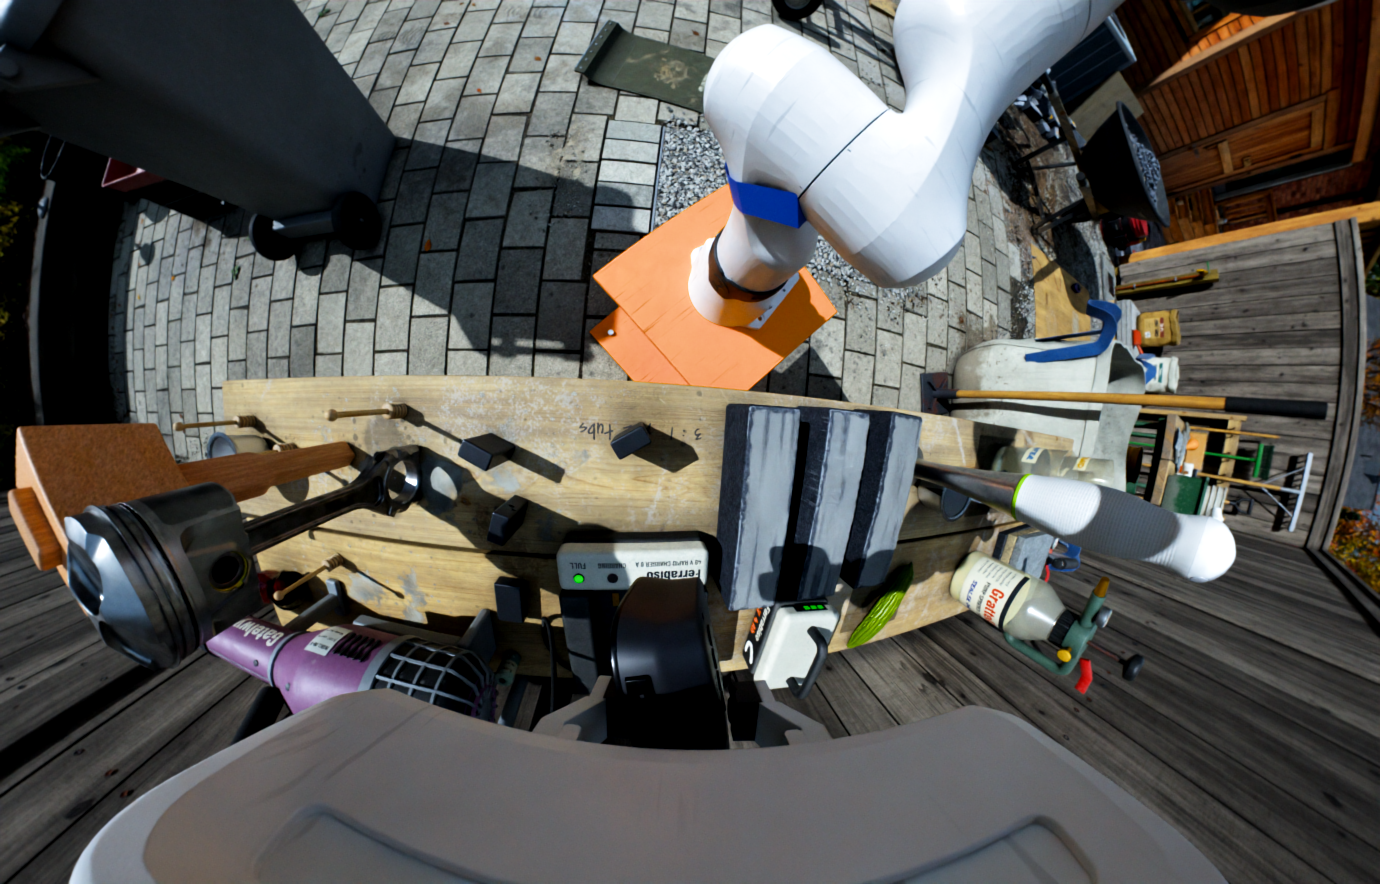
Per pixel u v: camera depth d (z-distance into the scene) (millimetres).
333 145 427
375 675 180
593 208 836
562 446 337
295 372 712
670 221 469
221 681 164
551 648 294
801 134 146
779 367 1029
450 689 204
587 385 332
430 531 322
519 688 350
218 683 159
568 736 64
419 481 303
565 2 616
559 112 745
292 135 306
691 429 359
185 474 96
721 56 130
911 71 113
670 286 489
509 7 579
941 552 479
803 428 351
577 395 331
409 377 291
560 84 718
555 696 240
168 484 77
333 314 717
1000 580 403
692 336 509
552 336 889
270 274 616
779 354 540
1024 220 1152
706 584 396
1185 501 492
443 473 316
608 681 97
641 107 787
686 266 488
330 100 347
